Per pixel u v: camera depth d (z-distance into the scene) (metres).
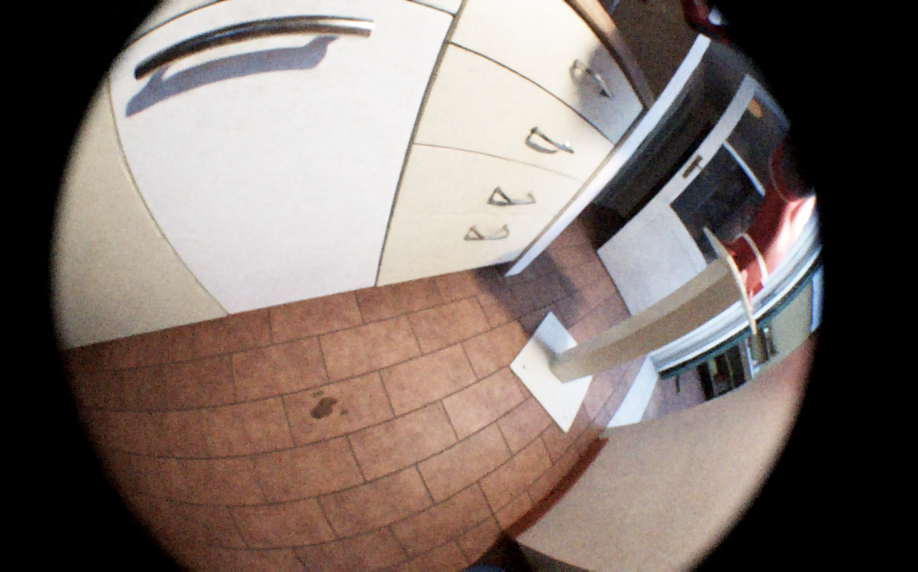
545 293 1.056
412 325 0.742
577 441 0.674
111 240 0.101
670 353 1.019
